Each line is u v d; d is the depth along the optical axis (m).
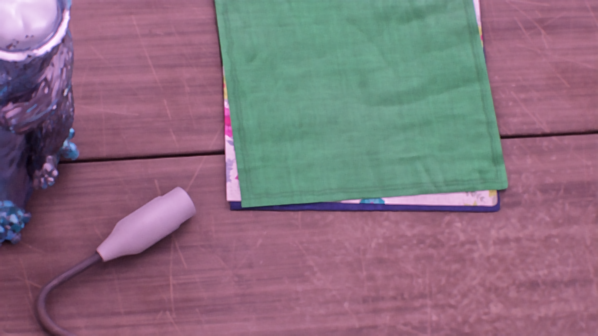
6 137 0.953
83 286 1.051
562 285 1.110
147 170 1.085
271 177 1.095
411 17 1.154
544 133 1.147
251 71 1.118
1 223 1.035
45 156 1.026
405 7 1.156
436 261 1.099
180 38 1.121
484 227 1.114
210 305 1.062
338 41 1.137
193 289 1.063
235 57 1.119
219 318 1.060
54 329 1.031
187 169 1.090
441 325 1.085
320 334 1.068
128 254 1.054
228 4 1.132
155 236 1.052
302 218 1.093
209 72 1.116
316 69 1.127
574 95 1.160
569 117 1.154
